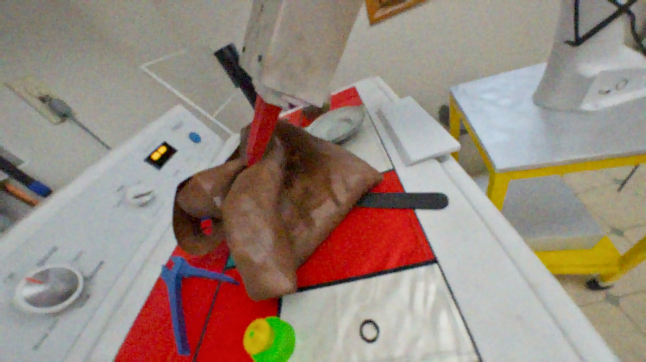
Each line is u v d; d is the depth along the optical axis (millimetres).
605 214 850
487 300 137
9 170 307
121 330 242
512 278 140
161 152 486
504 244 170
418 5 912
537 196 735
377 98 439
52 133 449
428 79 1131
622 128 362
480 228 173
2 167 301
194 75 1004
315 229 211
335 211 218
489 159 449
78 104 515
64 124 475
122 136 604
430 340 133
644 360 540
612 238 783
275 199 180
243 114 1224
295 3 133
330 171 245
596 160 359
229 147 584
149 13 833
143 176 428
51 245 273
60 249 279
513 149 430
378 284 172
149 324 232
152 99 740
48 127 444
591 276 733
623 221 804
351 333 154
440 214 196
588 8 337
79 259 291
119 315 263
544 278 143
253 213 160
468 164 1213
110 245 331
